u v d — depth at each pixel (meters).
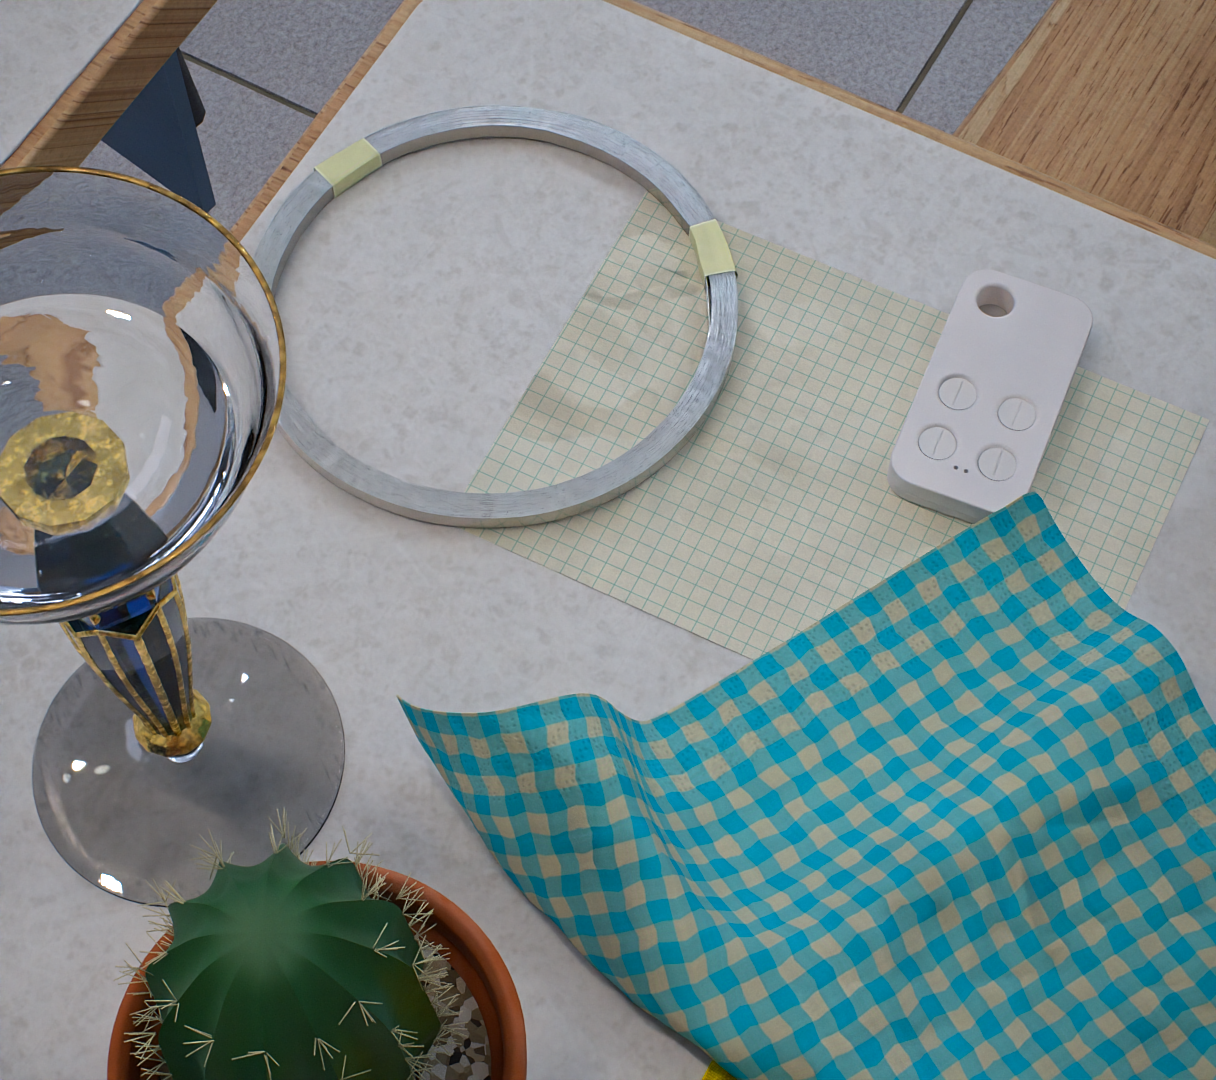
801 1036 0.552
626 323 0.670
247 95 1.643
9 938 0.587
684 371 0.663
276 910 0.422
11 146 0.702
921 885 0.570
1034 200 0.690
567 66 0.714
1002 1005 0.568
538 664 0.621
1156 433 0.652
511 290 0.676
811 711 0.612
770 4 1.678
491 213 0.689
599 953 0.570
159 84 1.017
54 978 0.582
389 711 0.615
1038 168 1.051
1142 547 0.635
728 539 0.638
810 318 0.671
